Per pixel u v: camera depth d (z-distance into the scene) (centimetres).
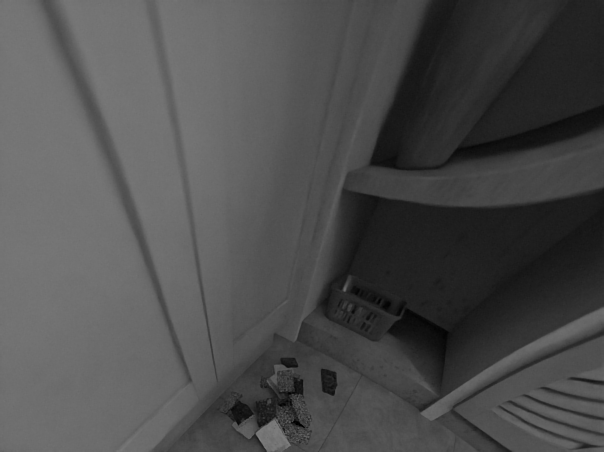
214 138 13.5
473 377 41.3
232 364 44.7
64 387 17.7
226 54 12.8
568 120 35.8
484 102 26.6
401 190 28.2
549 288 35.2
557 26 36.2
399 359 59.1
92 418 22.9
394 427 58.5
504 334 37.5
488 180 24.8
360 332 62.1
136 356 23.3
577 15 35.8
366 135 28.7
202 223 17.6
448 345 63.2
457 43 25.2
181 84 11.3
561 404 33.4
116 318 18.2
